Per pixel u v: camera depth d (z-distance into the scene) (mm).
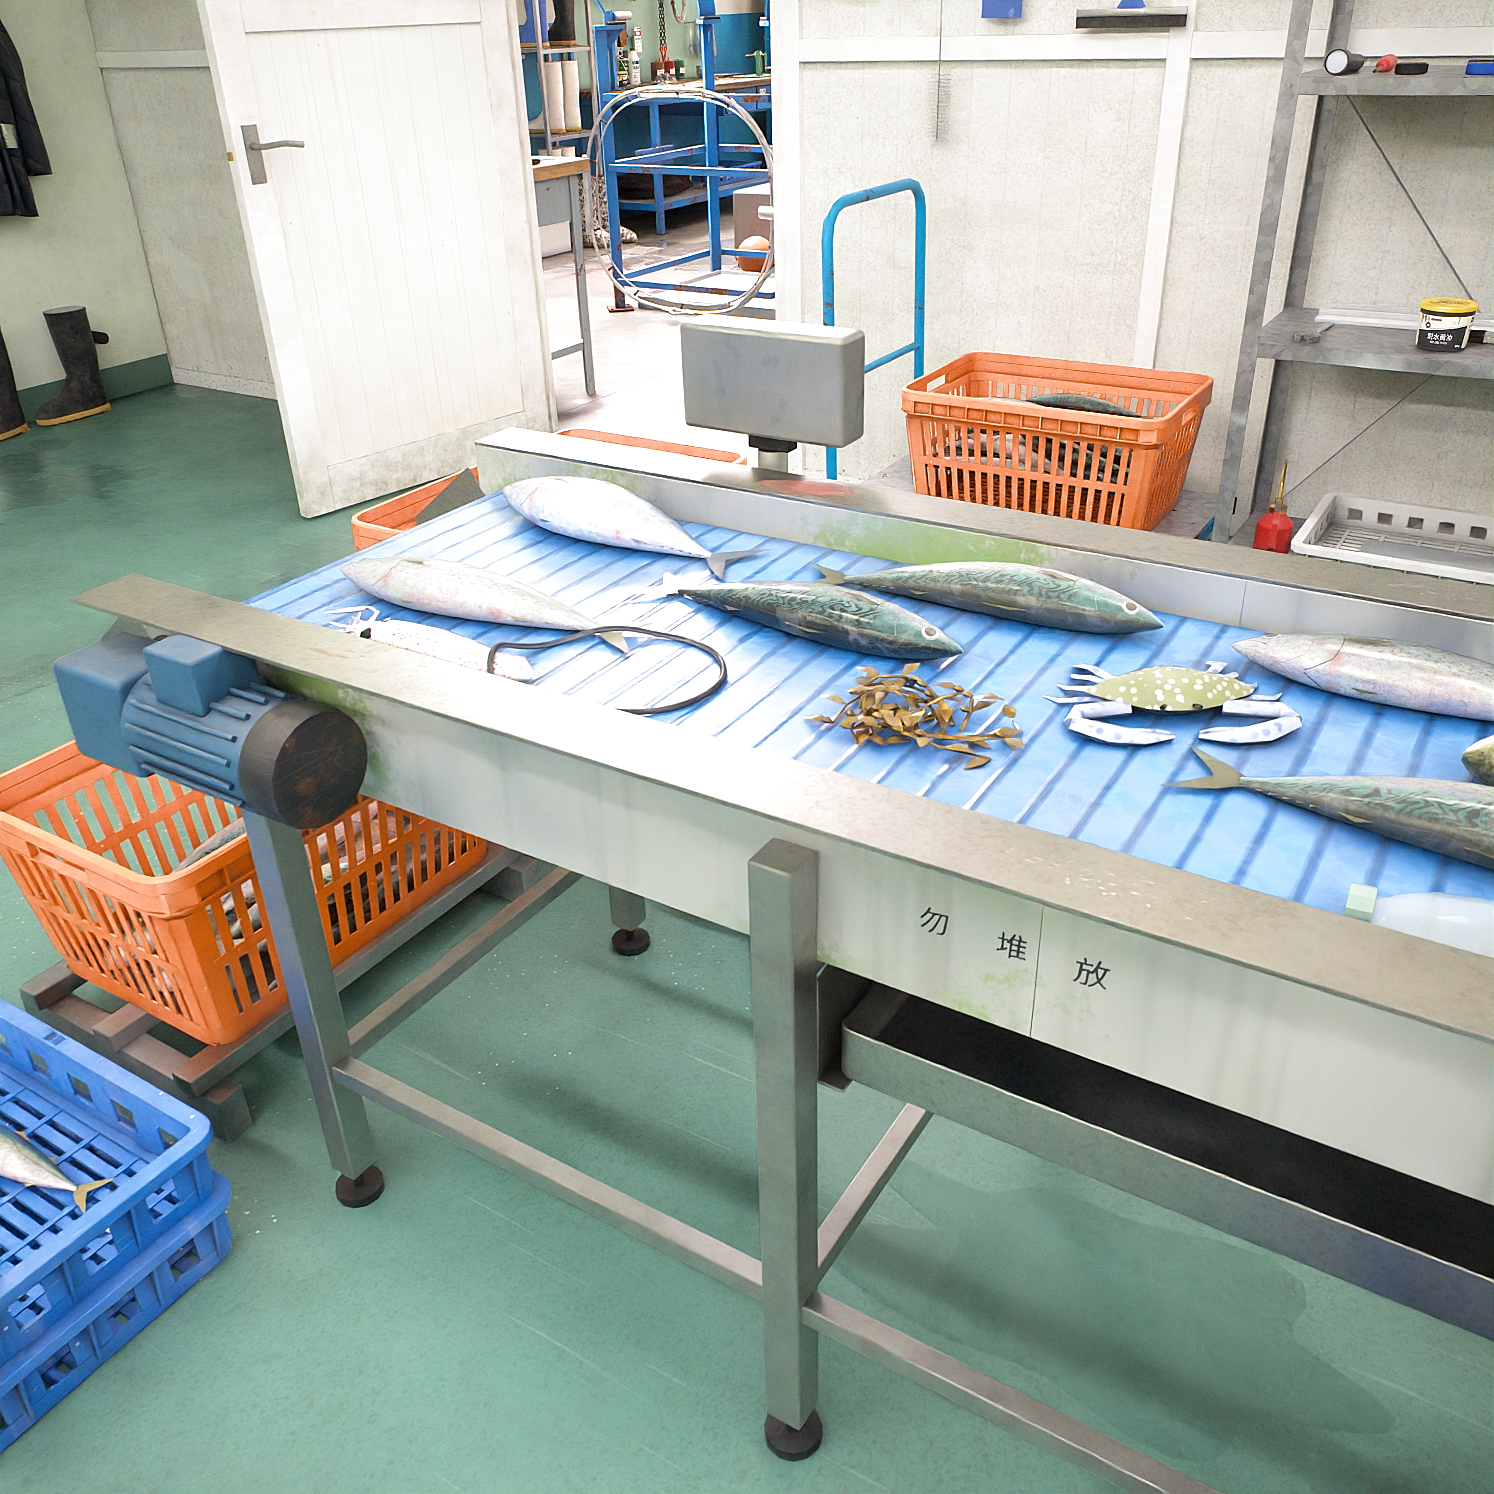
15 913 2209
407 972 2041
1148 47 2979
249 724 1191
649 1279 1537
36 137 4567
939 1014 1194
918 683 1148
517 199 4045
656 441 2539
